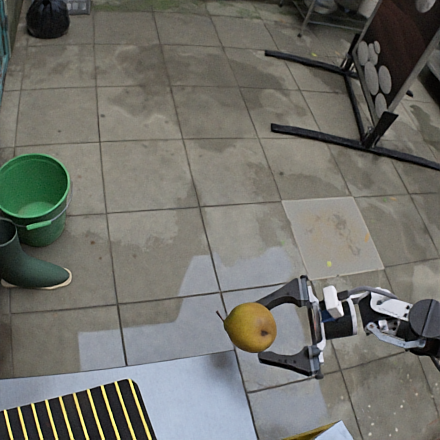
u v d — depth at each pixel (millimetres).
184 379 700
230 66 2479
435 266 1995
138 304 1548
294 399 1481
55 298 1480
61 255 1577
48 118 1934
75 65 2184
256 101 2342
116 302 1535
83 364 1379
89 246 1628
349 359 1618
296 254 1837
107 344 1439
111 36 2397
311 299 682
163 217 1781
